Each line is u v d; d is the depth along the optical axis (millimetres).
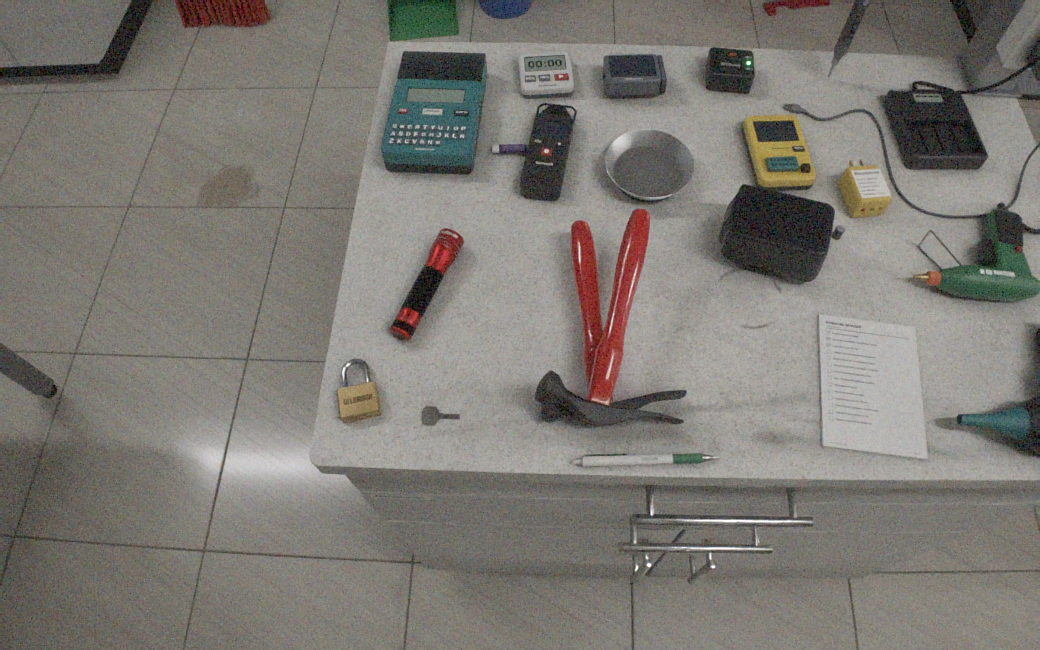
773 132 856
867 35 2216
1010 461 678
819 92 917
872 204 797
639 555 1178
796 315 760
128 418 1629
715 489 806
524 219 824
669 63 944
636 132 854
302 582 1452
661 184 835
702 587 1438
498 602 1431
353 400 705
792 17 2257
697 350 742
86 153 2026
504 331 755
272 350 1710
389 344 750
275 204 1919
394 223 824
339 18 2280
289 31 2255
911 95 883
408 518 989
